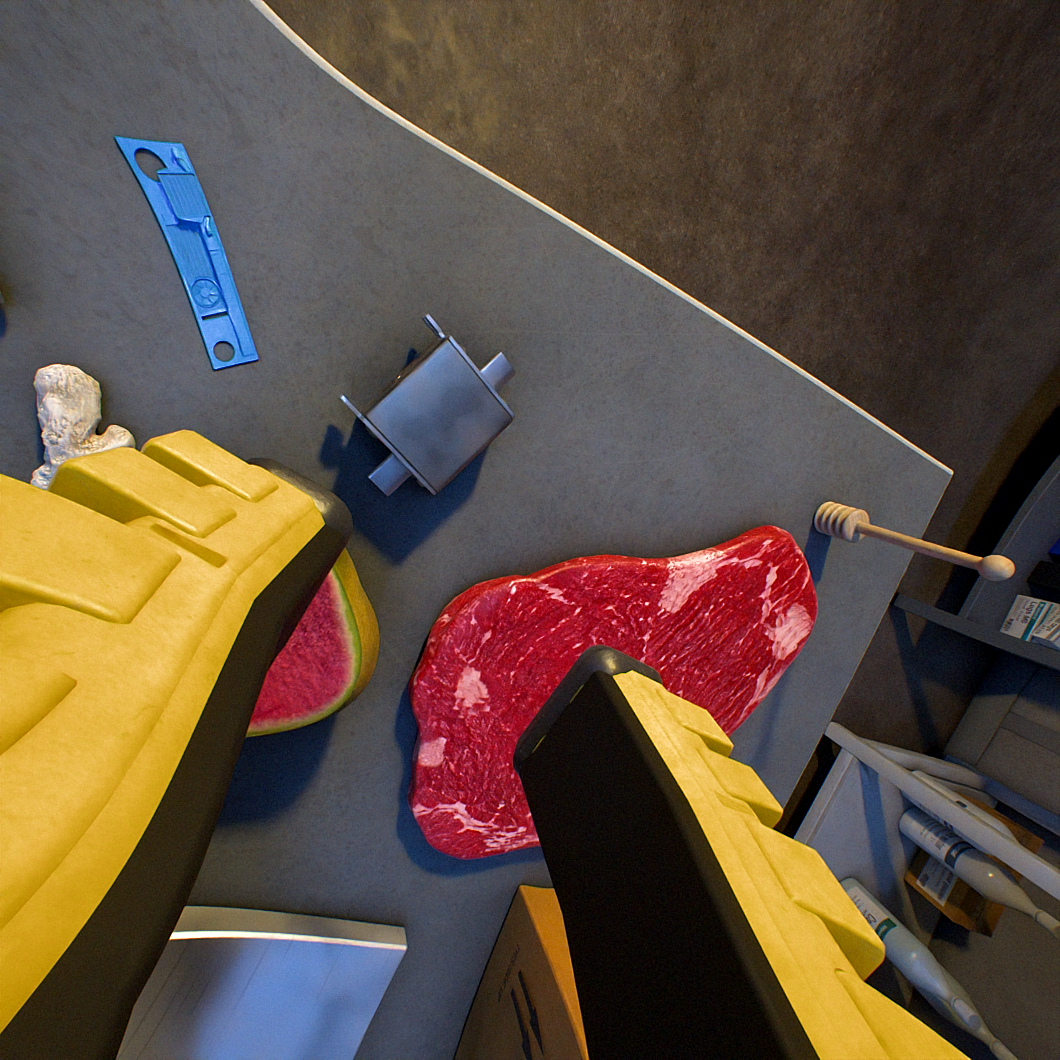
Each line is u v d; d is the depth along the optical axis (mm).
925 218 1265
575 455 299
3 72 204
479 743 306
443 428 244
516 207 258
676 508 328
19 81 205
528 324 273
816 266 1209
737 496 339
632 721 66
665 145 1040
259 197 225
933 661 1698
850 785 1464
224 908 299
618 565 305
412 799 304
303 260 236
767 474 342
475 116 928
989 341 1423
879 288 1277
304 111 223
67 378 213
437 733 296
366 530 274
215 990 294
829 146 1146
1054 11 1220
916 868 1636
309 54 222
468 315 263
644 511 321
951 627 1389
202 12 211
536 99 950
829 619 391
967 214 1296
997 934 1680
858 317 1279
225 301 231
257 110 219
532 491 296
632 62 985
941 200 1265
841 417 349
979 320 1395
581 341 284
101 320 220
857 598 395
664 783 58
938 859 1497
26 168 208
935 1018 1757
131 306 221
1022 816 1673
